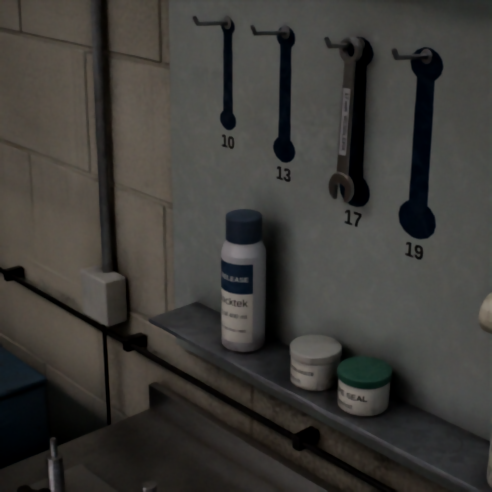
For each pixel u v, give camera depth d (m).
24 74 1.929
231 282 1.417
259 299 1.431
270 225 1.447
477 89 1.122
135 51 1.636
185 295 1.649
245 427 1.646
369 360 1.316
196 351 1.663
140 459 1.655
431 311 1.252
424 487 1.363
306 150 1.355
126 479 1.599
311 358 1.326
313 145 1.342
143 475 1.610
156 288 1.750
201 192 1.552
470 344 1.216
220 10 1.420
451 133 1.164
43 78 1.878
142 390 1.866
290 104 1.357
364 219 1.303
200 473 1.617
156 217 1.700
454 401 1.257
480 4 1.092
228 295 1.427
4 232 2.150
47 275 2.044
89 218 1.867
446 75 1.150
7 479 1.593
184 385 1.754
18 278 2.069
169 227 1.677
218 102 1.471
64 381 2.098
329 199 1.343
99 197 1.777
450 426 1.261
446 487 1.301
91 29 1.718
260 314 1.441
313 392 1.344
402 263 1.270
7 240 2.147
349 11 1.239
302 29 1.307
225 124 1.471
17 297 2.174
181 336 1.510
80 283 1.957
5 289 2.210
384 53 1.212
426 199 1.216
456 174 1.173
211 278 1.584
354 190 1.304
